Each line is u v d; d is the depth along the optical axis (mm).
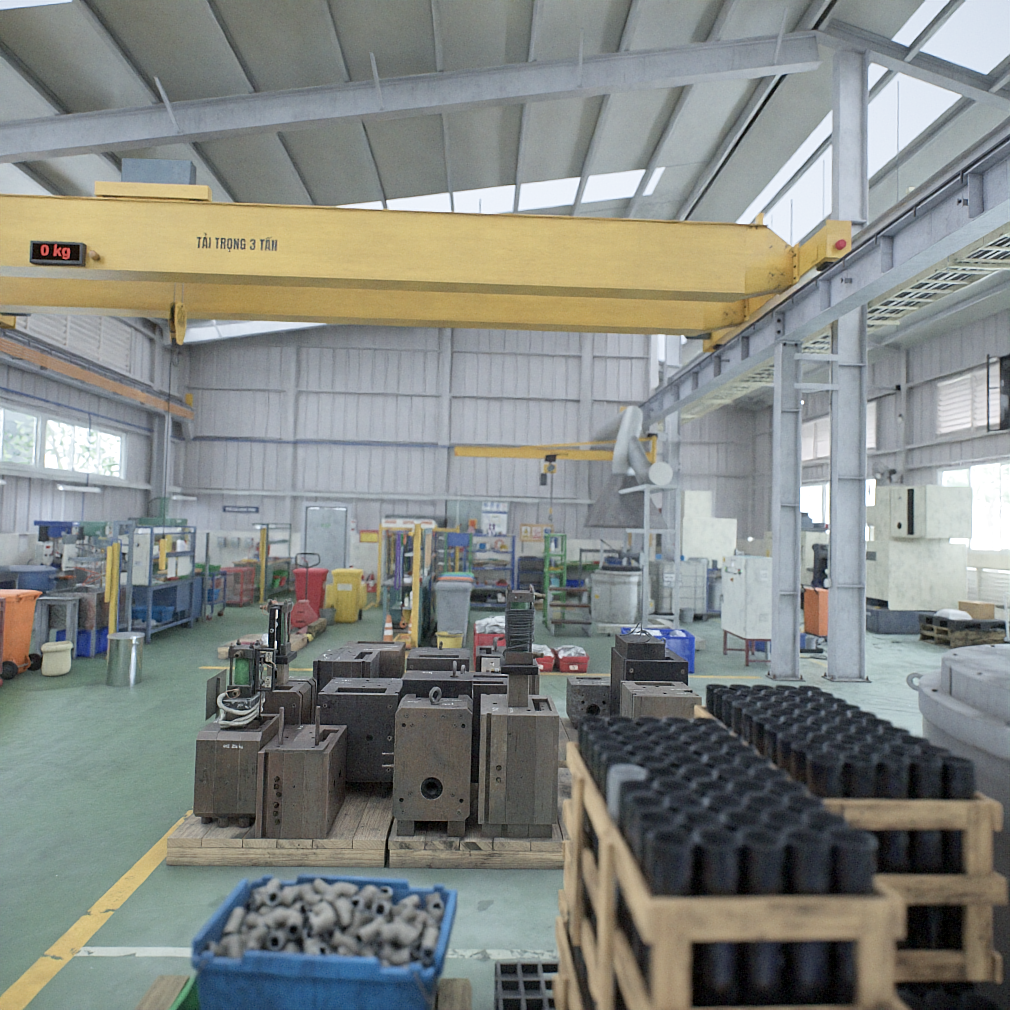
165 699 6679
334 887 1887
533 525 17568
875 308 8503
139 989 2590
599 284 7725
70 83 7985
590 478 17880
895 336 16005
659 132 10842
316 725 3616
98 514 13972
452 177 11345
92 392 13132
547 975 2729
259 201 11254
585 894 1903
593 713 5598
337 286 7878
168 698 6718
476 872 3520
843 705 2302
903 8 8105
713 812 1426
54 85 7982
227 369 17639
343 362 17739
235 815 3646
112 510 14500
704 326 9229
